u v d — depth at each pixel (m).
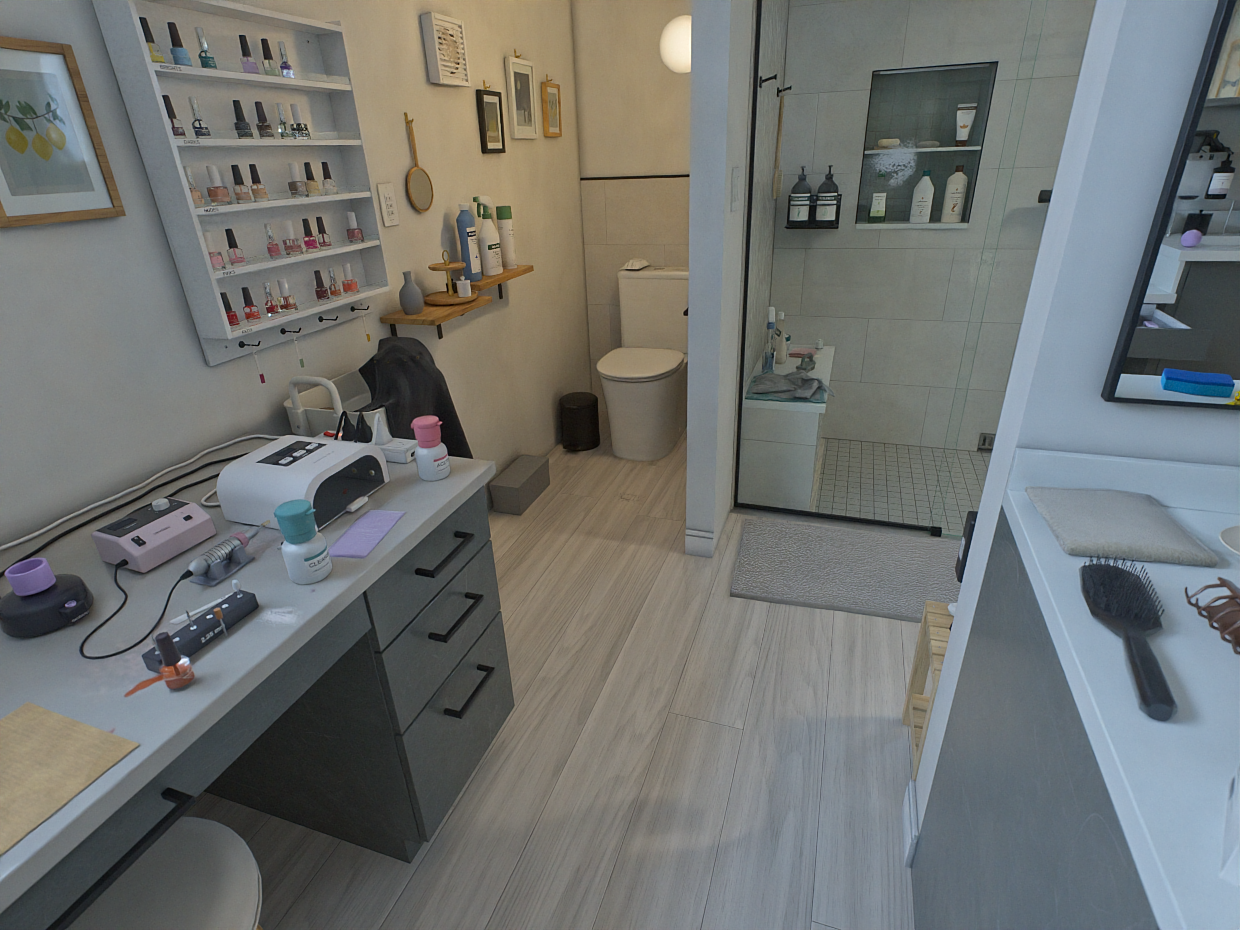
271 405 1.606
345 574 0.991
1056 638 0.674
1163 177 0.736
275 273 1.560
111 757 0.694
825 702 1.706
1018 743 0.753
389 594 1.092
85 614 0.910
